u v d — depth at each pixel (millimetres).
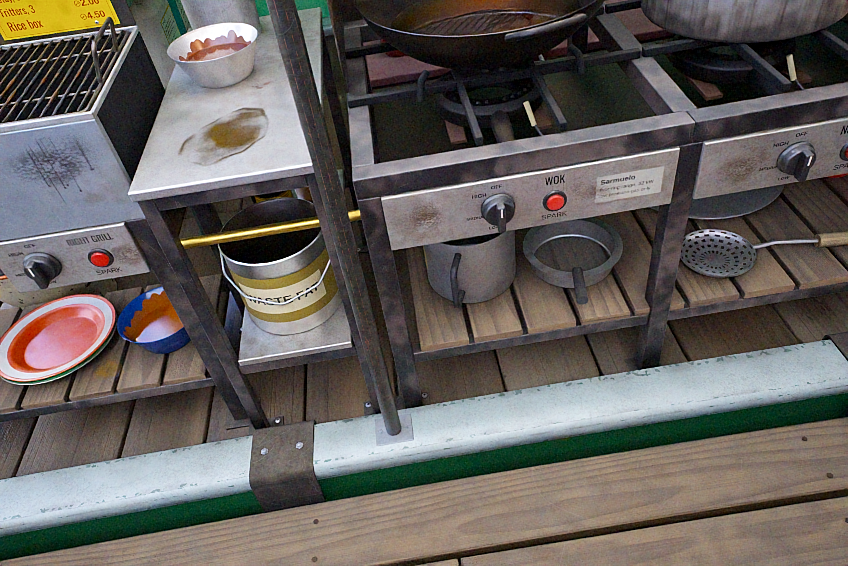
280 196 1108
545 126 969
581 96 1107
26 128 757
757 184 866
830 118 815
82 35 941
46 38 940
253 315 1018
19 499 1043
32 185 806
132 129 859
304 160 779
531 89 981
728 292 1022
